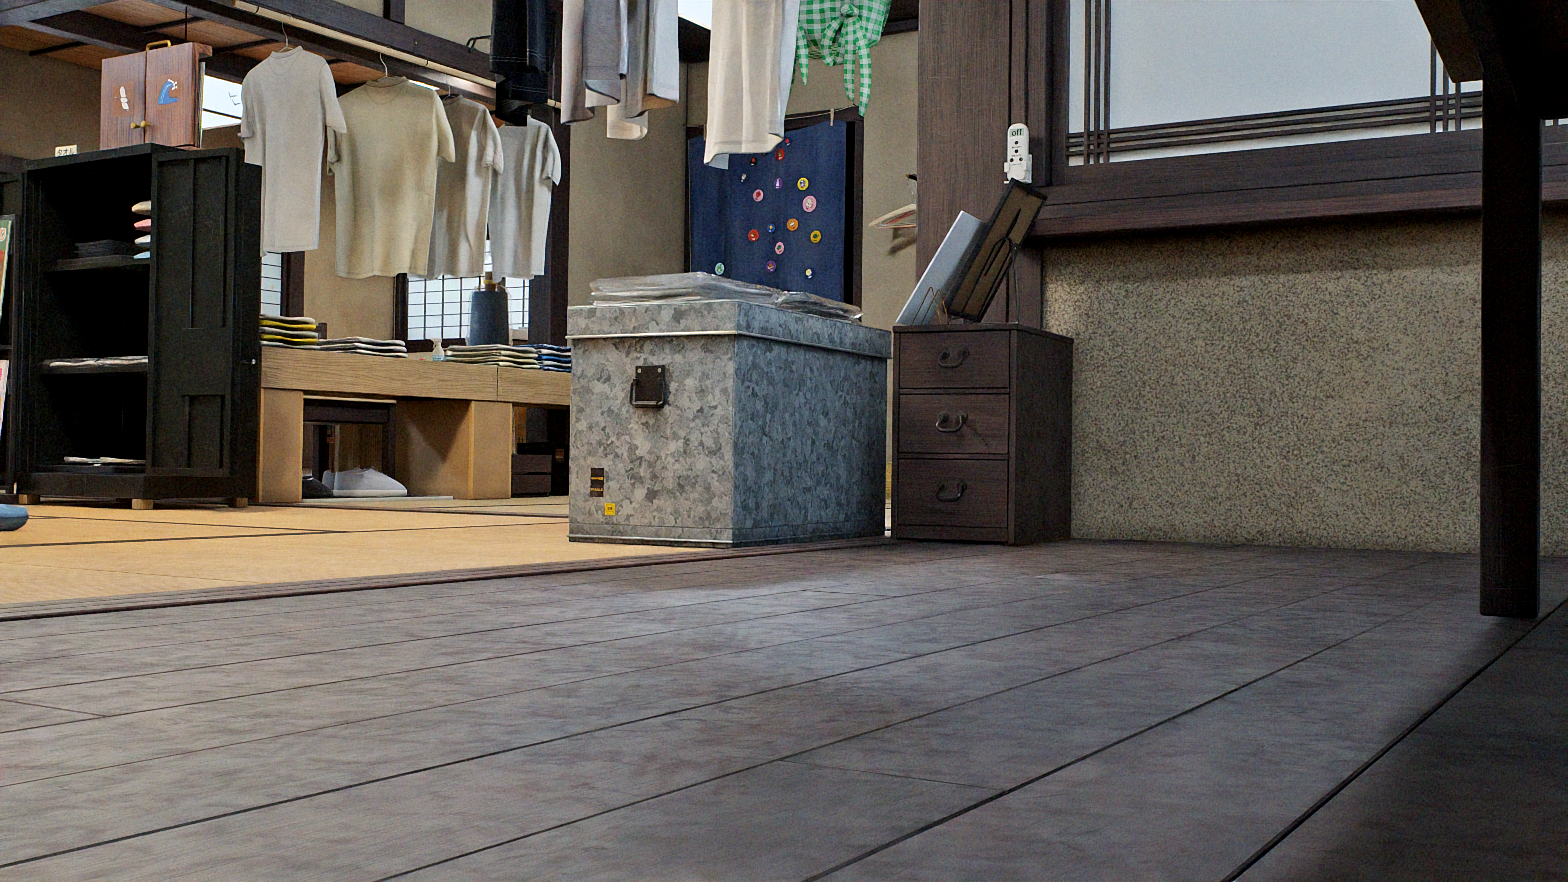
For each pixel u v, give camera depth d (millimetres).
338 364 5115
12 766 789
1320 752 874
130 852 622
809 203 7195
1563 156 2890
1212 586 2067
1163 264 3289
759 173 7349
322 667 1169
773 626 1500
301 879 586
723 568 2286
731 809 712
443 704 1004
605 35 2359
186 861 610
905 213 6864
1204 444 3235
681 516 2823
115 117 4601
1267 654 1329
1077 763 833
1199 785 780
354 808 705
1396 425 3038
